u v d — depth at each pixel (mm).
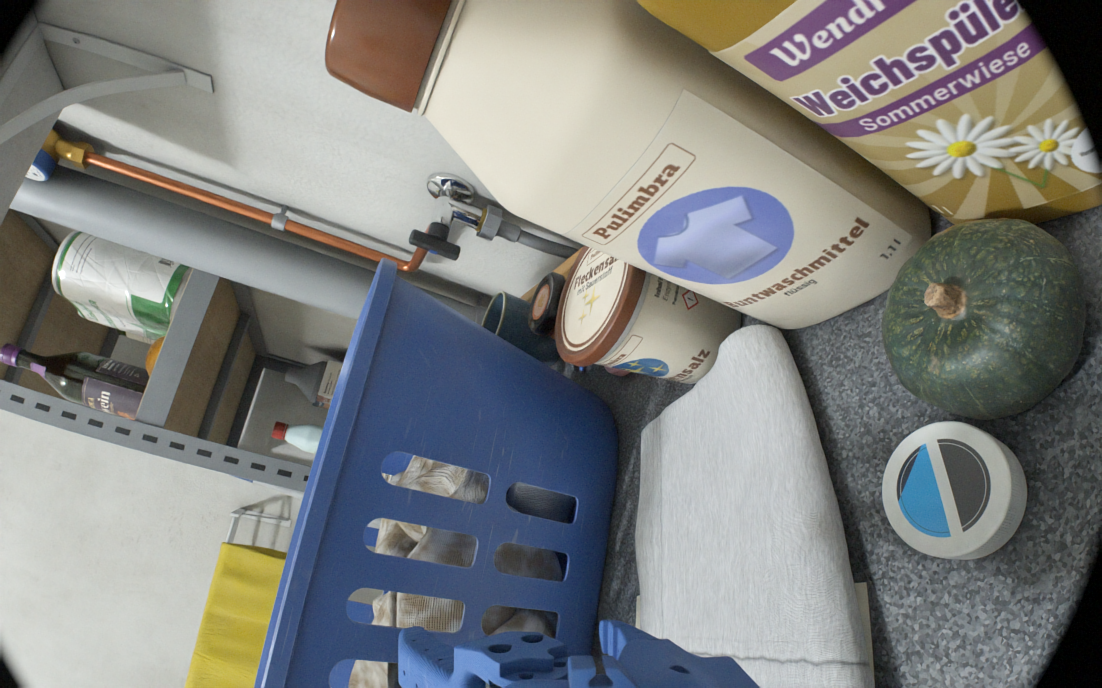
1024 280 144
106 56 434
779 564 229
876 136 168
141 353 1485
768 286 248
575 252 595
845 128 171
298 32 389
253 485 1541
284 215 658
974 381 157
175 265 804
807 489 233
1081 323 141
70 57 440
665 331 310
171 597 1388
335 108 470
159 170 632
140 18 389
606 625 186
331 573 287
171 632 1368
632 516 379
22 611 1209
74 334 1211
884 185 210
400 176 557
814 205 203
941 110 145
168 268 793
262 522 1530
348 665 534
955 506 170
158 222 630
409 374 333
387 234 689
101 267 747
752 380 279
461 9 173
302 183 607
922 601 185
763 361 277
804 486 234
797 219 208
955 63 127
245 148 556
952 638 169
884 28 126
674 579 305
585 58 168
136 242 634
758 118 185
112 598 1324
